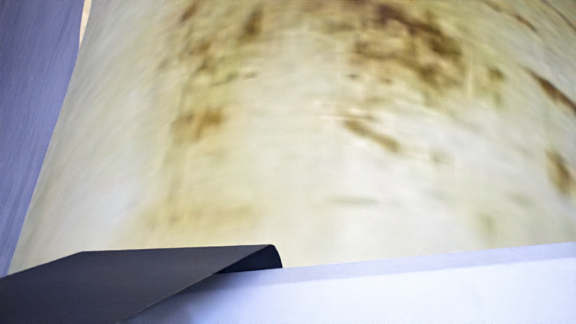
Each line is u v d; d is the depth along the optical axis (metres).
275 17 0.145
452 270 0.067
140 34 0.156
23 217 0.242
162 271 0.064
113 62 0.155
